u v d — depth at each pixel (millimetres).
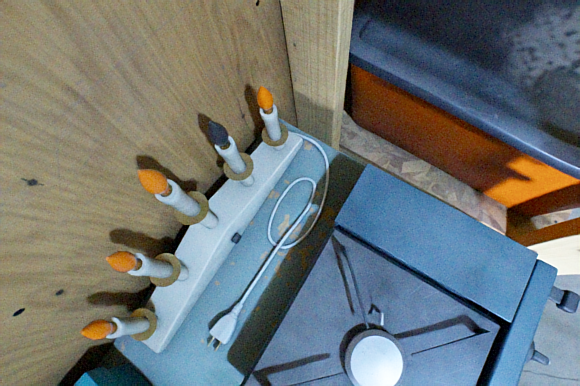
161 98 336
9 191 246
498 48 532
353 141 787
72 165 281
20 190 252
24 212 264
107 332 348
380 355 384
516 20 546
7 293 293
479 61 526
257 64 464
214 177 521
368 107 692
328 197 541
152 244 462
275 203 544
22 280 297
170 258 421
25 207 262
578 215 1337
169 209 455
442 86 510
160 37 295
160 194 317
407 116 636
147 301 511
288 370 405
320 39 448
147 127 340
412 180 748
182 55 331
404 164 760
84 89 256
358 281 431
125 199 365
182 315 479
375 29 558
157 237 464
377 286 428
